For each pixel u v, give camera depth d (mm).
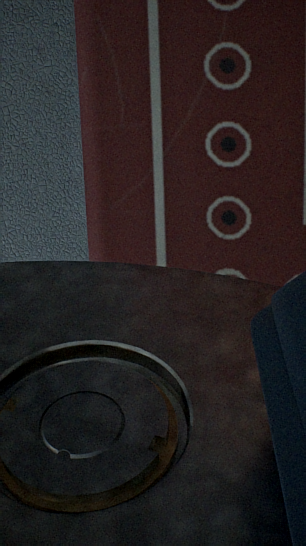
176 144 198
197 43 189
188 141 197
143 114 197
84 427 96
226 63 189
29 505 91
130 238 209
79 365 103
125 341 105
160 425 95
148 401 98
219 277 113
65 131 203
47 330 107
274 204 198
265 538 82
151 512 85
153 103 196
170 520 85
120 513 86
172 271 115
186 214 204
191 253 207
